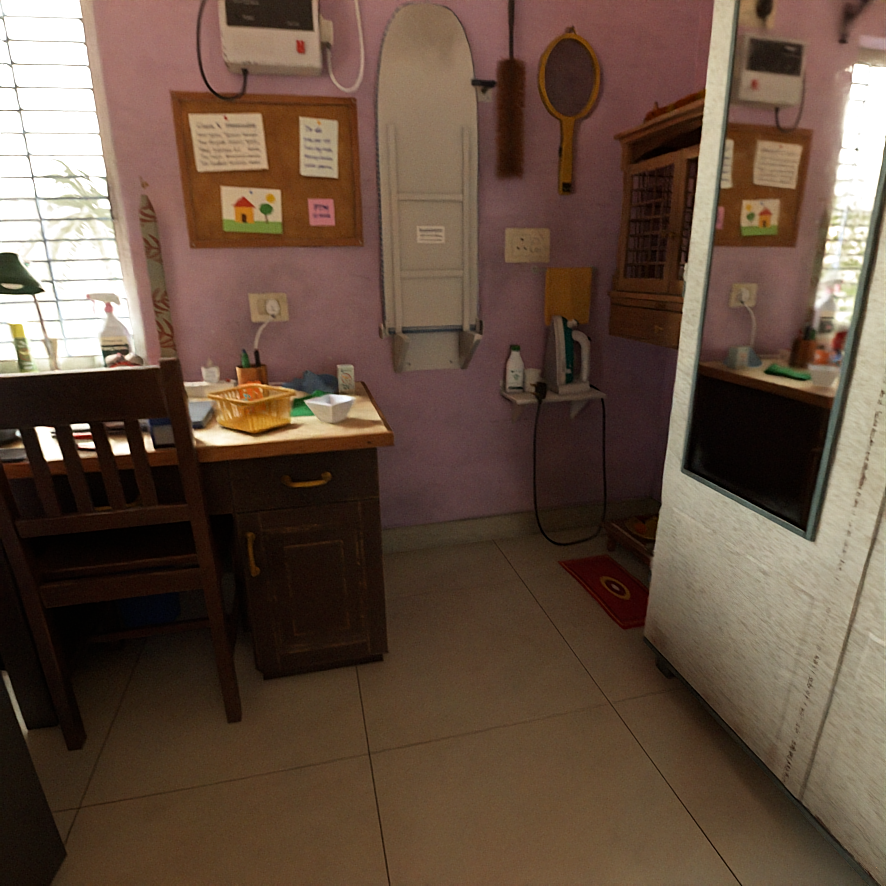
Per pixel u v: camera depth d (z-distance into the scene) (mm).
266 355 1786
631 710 1332
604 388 2119
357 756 1217
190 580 1197
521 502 2185
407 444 1996
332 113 1610
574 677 1446
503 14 1644
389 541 2086
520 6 1648
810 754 935
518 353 1931
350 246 1746
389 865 986
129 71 1469
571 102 1770
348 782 1153
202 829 1052
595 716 1317
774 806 1077
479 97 1698
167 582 1186
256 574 1270
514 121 1672
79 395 986
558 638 1601
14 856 849
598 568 1961
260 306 1728
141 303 1652
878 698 806
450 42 1589
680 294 1532
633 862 982
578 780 1150
